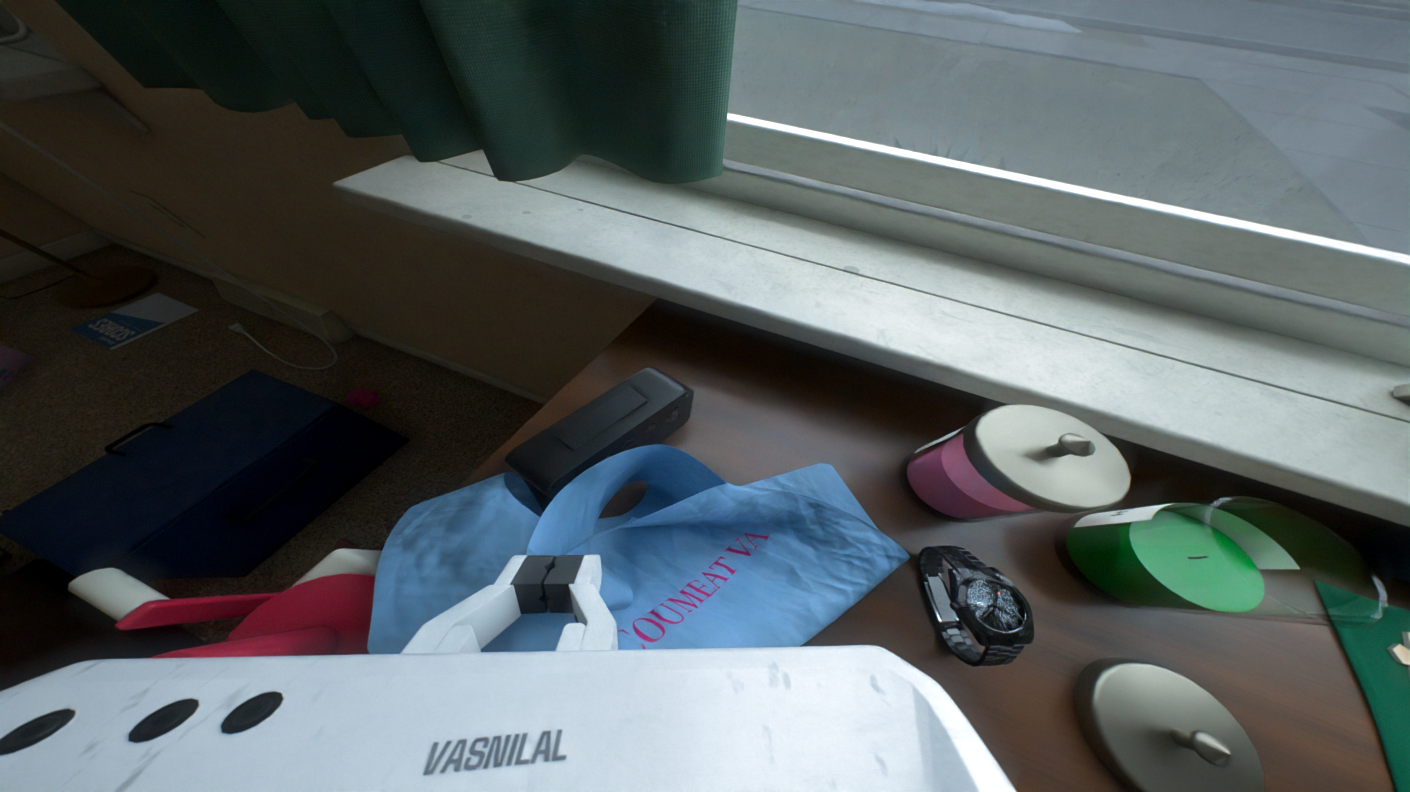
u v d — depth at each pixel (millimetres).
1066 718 220
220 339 1145
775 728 72
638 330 382
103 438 945
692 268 318
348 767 65
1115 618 252
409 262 634
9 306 1174
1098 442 226
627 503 279
